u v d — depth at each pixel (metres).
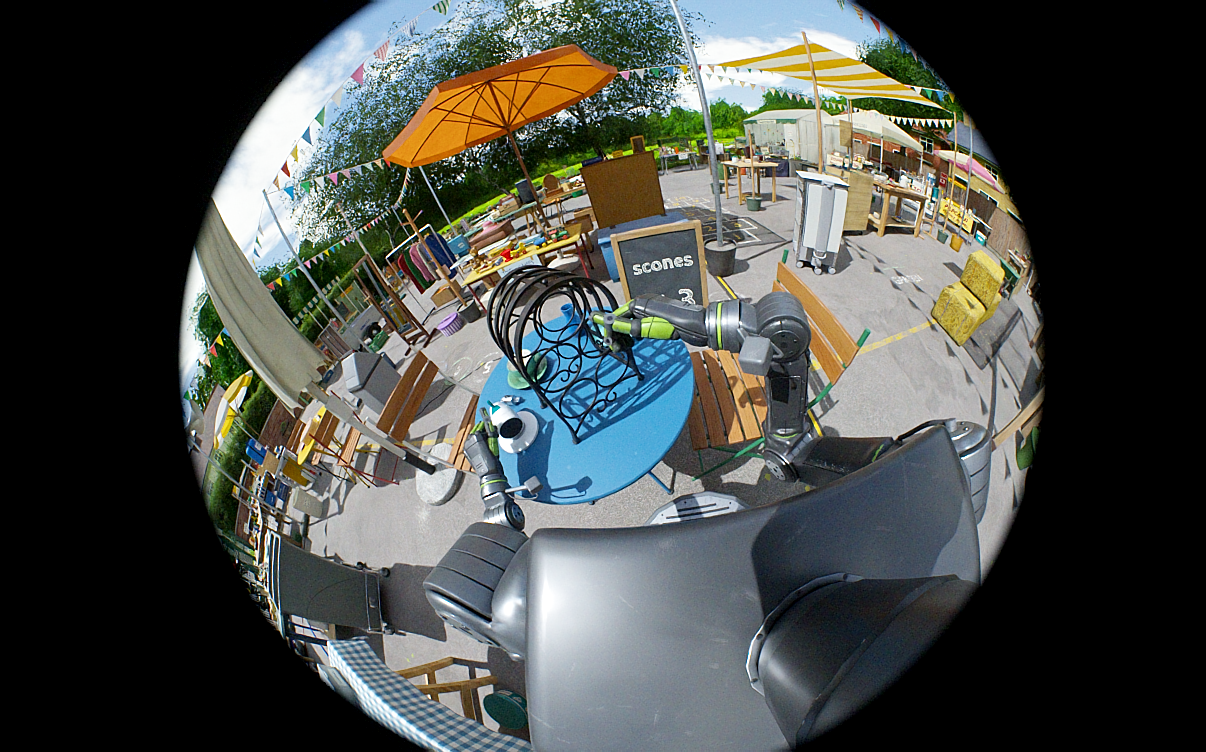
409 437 1.705
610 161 2.239
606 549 0.094
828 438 0.274
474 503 1.186
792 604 0.052
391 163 5.276
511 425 0.531
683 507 0.756
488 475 0.408
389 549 0.986
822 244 1.470
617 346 0.337
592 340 0.640
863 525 0.059
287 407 0.476
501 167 7.758
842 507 0.070
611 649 0.058
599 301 0.467
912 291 1.211
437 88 0.638
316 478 1.652
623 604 0.074
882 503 0.060
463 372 2.093
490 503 0.384
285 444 2.985
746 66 1.746
